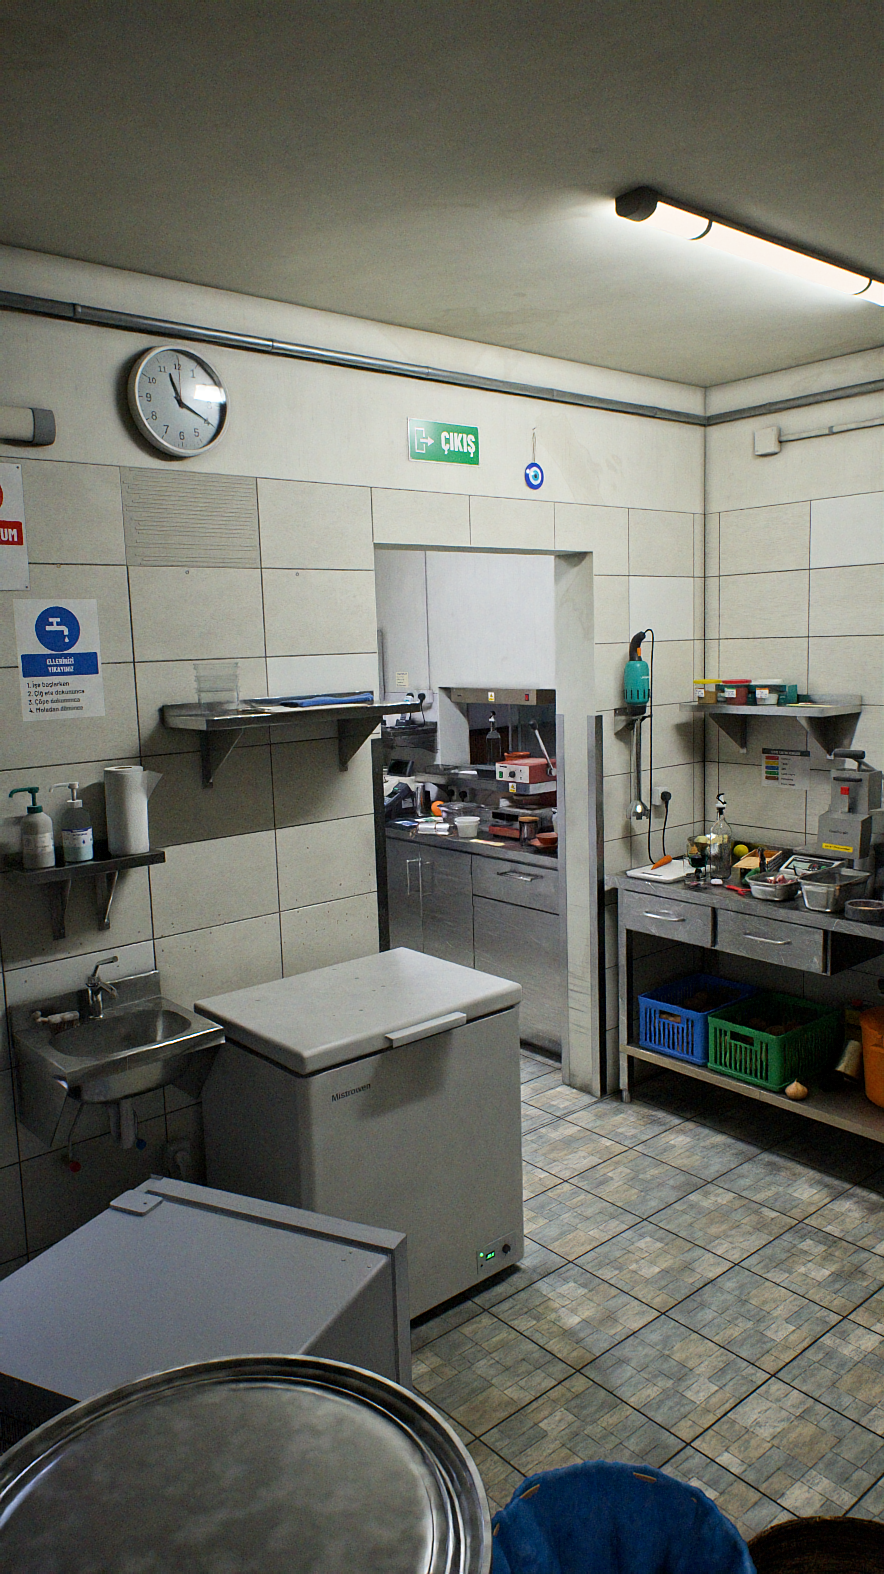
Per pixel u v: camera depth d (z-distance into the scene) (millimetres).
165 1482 1182
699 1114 4089
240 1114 2802
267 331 3027
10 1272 2777
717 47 1794
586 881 4173
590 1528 1670
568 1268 3121
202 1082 2818
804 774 4159
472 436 3539
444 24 1701
